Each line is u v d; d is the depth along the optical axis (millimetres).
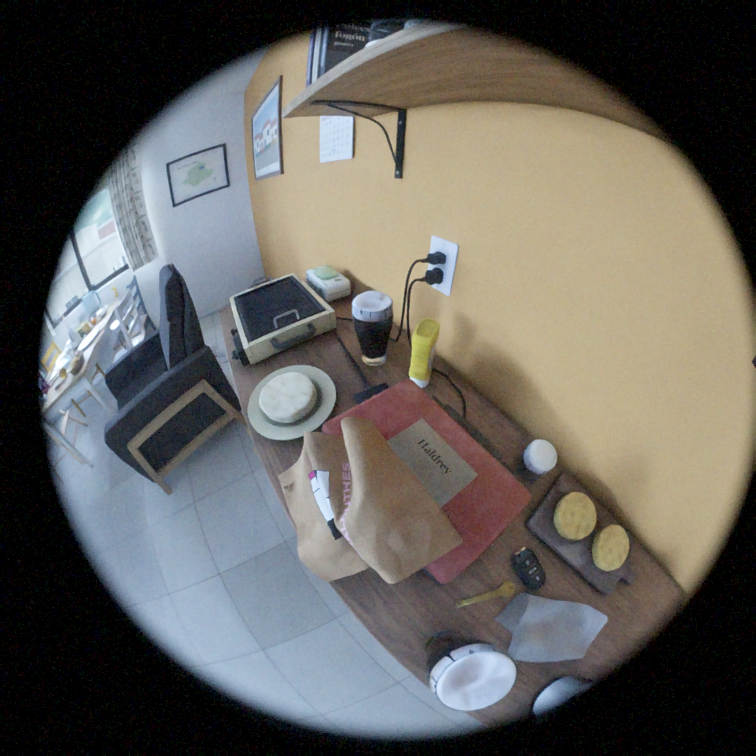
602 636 169
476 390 551
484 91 168
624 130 102
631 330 245
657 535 254
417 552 245
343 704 400
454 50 78
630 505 312
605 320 274
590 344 310
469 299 474
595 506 344
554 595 255
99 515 666
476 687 95
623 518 330
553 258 299
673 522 221
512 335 430
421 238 492
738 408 110
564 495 366
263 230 1735
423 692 482
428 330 450
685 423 199
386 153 421
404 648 213
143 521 815
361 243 681
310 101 220
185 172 1139
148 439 820
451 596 273
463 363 576
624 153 126
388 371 576
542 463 367
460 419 405
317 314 608
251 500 1100
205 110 778
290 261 1378
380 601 266
